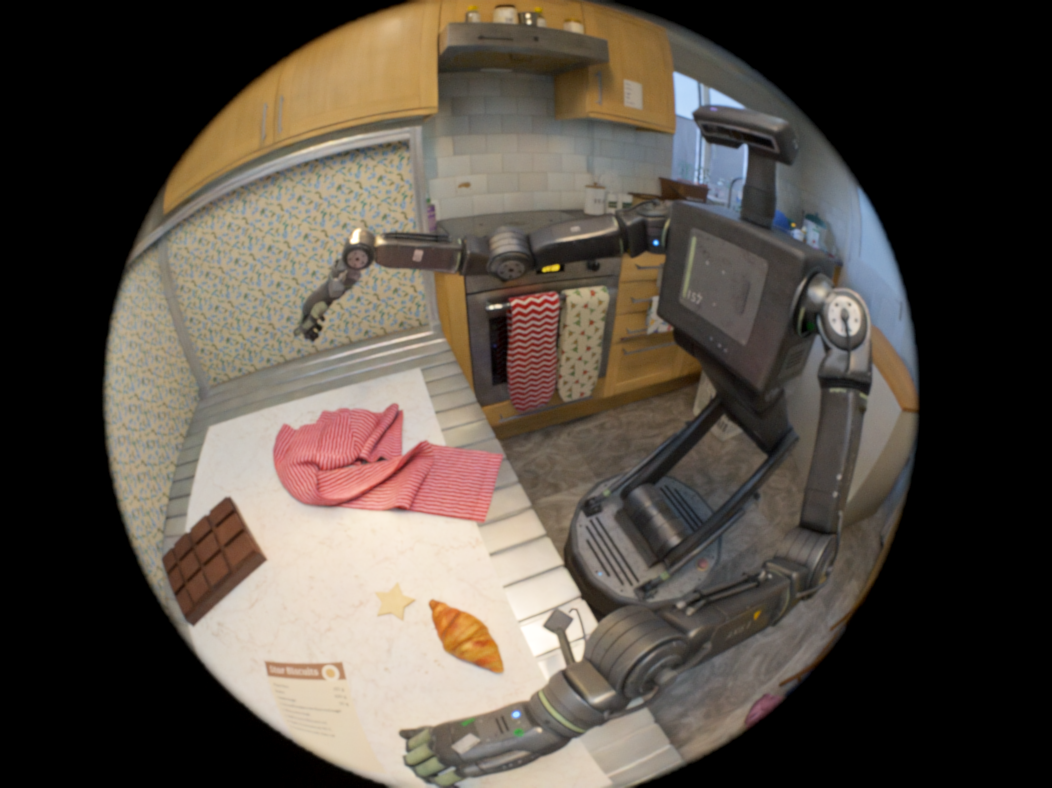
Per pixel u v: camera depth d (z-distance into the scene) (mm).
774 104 1349
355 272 616
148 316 505
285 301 841
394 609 421
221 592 372
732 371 512
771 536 1167
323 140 1059
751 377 474
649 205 610
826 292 318
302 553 482
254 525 510
